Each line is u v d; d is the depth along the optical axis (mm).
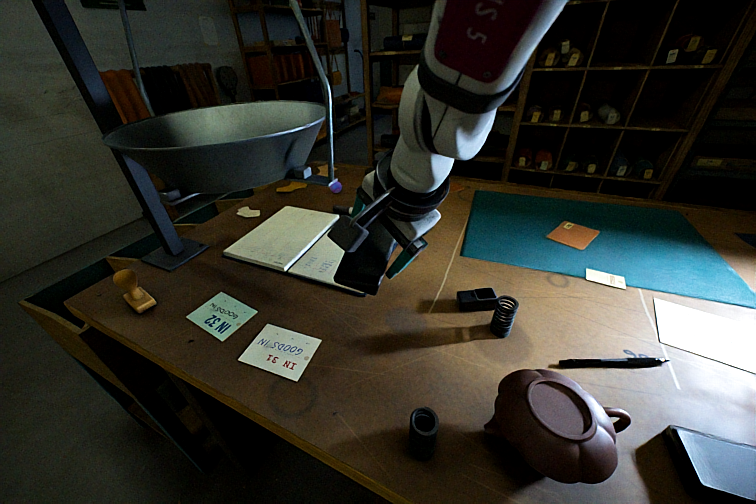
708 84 1493
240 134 493
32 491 1025
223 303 526
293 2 272
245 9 3028
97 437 1161
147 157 296
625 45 1922
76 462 1092
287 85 4054
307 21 4049
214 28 2992
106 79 2161
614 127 1708
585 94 2134
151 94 2501
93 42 2205
